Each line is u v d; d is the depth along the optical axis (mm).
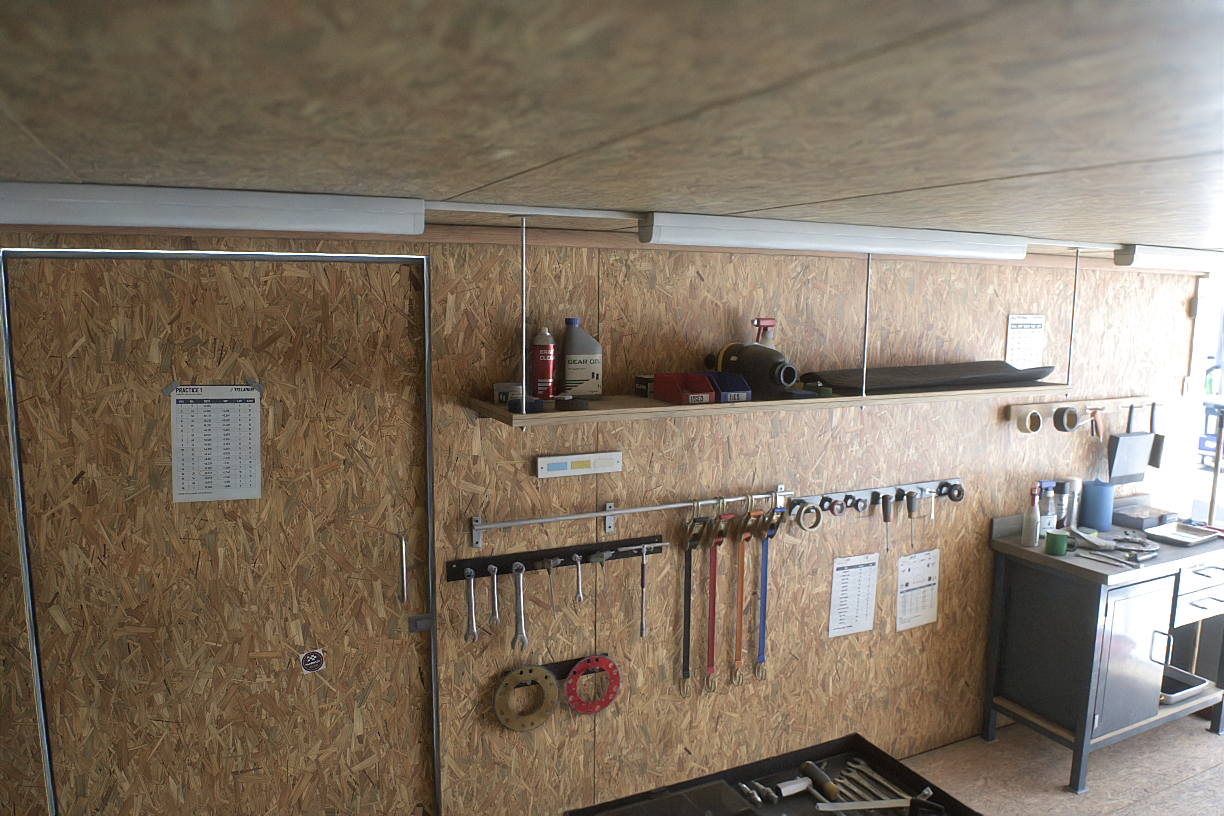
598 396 2465
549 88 753
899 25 559
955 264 3147
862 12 535
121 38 594
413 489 2400
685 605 2786
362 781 2439
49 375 1979
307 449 2261
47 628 2041
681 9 537
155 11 537
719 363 2609
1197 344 3884
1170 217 1762
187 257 2091
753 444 2845
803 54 634
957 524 3323
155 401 2087
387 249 2254
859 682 3196
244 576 2230
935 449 3219
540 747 2642
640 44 615
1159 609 3179
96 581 2077
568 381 2430
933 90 734
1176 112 783
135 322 2046
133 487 2089
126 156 1129
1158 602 3170
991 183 1311
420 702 2487
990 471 3368
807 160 1136
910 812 1561
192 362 2113
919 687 3350
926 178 1282
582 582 2634
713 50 628
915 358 3117
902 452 3141
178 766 2213
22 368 1953
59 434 2004
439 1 525
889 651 3244
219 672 2231
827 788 1650
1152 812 2969
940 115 834
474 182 1411
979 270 3205
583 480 2592
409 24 571
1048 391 2904
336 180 1390
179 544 2151
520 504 2511
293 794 2356
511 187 1475
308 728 2353
